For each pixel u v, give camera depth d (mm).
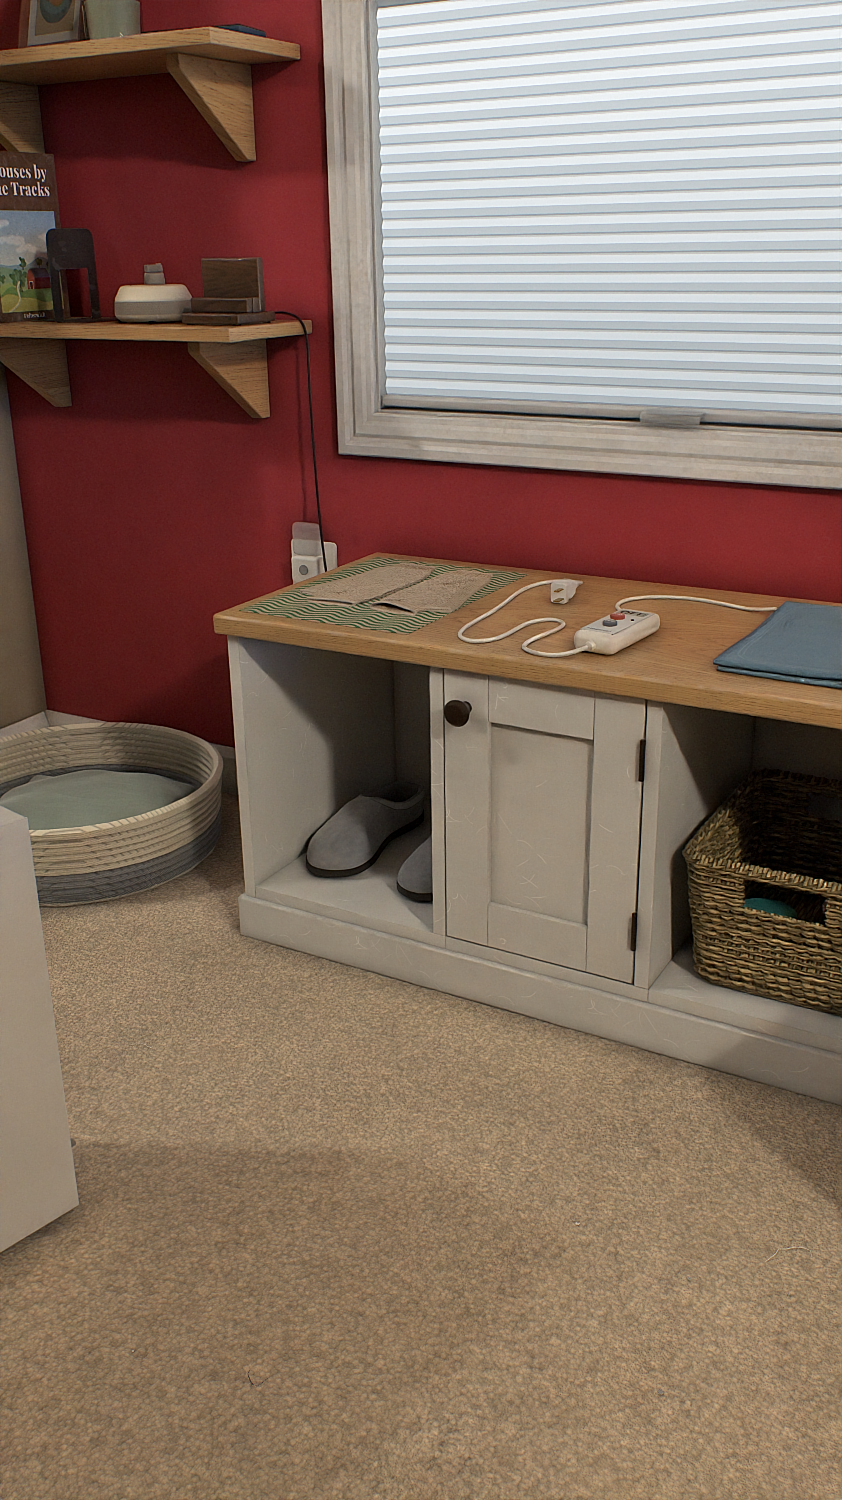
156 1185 1343
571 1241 1258
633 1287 1201
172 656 2283
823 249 1575
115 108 1986
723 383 1680
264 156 1887
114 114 1990
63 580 2355
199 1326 1166
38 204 2015
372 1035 1591
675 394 1716
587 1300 1187
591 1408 1077
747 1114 1436
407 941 1683
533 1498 1001
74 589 2349
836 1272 1214
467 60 1715
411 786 1989
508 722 1509
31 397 2254
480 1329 1158
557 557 1860
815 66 1514
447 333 1848
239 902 1808
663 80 1601
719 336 1666
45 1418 1077
